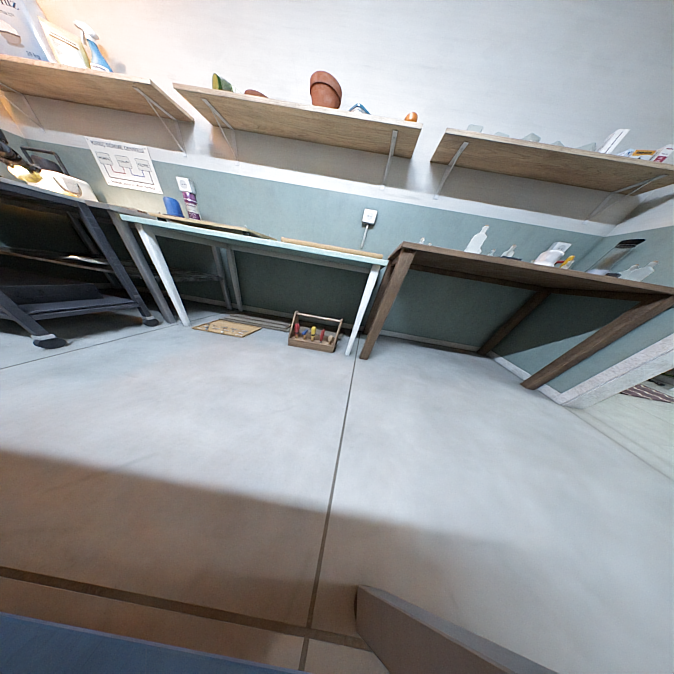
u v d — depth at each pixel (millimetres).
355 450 530
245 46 775
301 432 557
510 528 412
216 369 780
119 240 1400
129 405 547
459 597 307
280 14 718
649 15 633
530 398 995
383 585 306
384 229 1137
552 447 673
